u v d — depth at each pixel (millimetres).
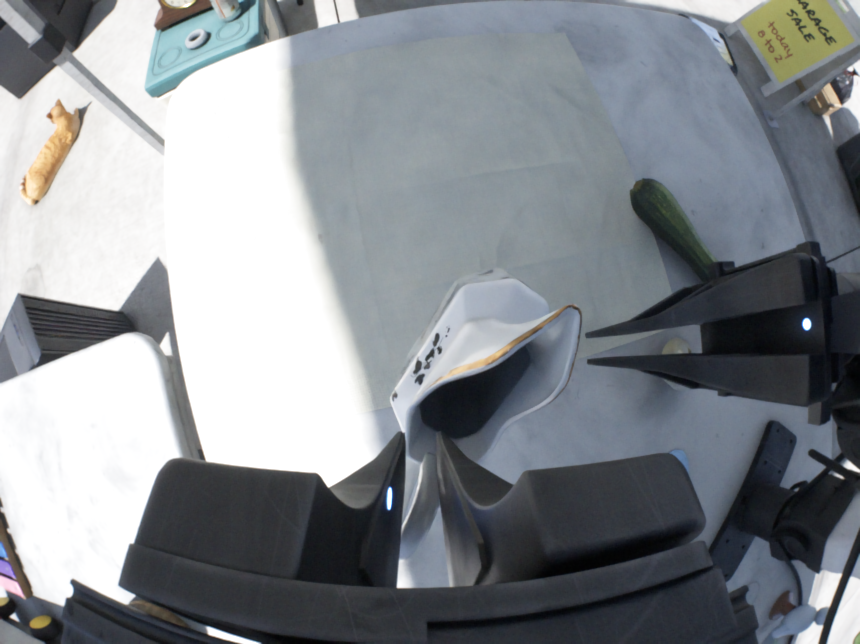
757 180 353
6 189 1021
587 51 354
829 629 72
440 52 343
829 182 1225
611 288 328
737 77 1234
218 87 331
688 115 354
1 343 525
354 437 308
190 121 326
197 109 328
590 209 334
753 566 309
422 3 1168
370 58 339
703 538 311
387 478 90
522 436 314
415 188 326
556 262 327
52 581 260
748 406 326
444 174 329
